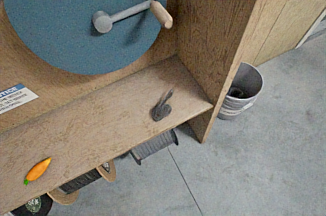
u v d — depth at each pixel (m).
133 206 1.196
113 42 0.506
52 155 0.758
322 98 1.407
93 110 0.838
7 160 0.767
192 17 0.624
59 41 0.434
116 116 0.812
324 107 1.373
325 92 1.427
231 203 1.149
